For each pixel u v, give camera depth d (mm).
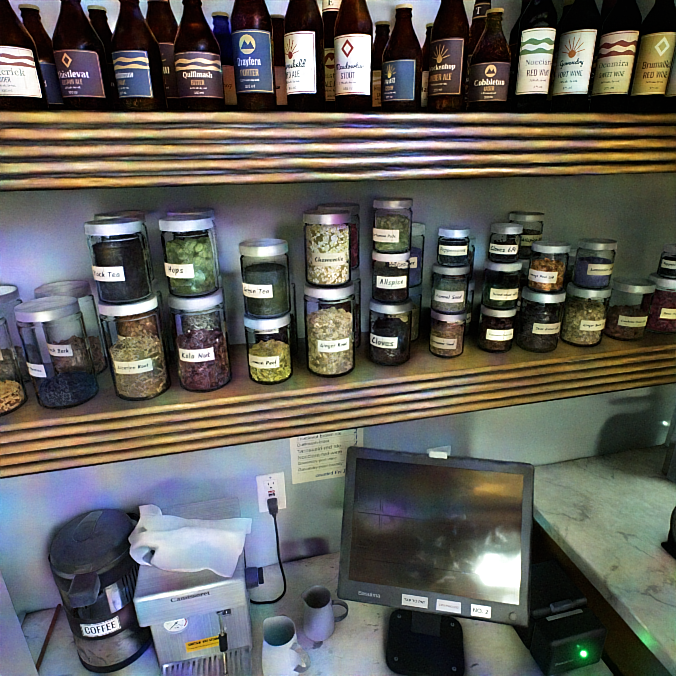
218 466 1154
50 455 786
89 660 1018
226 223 959
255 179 708
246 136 686
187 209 895
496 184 1063
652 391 1406
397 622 1115
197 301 776
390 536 947
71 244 907
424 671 1008
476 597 909
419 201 1036
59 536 976
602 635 992
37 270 909
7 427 753
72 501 1097
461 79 763
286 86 733
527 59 799
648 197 1167
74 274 927
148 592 870
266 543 1272
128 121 646
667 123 846
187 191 921
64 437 788
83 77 652
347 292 838
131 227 725
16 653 856
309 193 976
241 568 920
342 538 965
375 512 957
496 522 917
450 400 937
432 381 916
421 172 763
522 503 913
